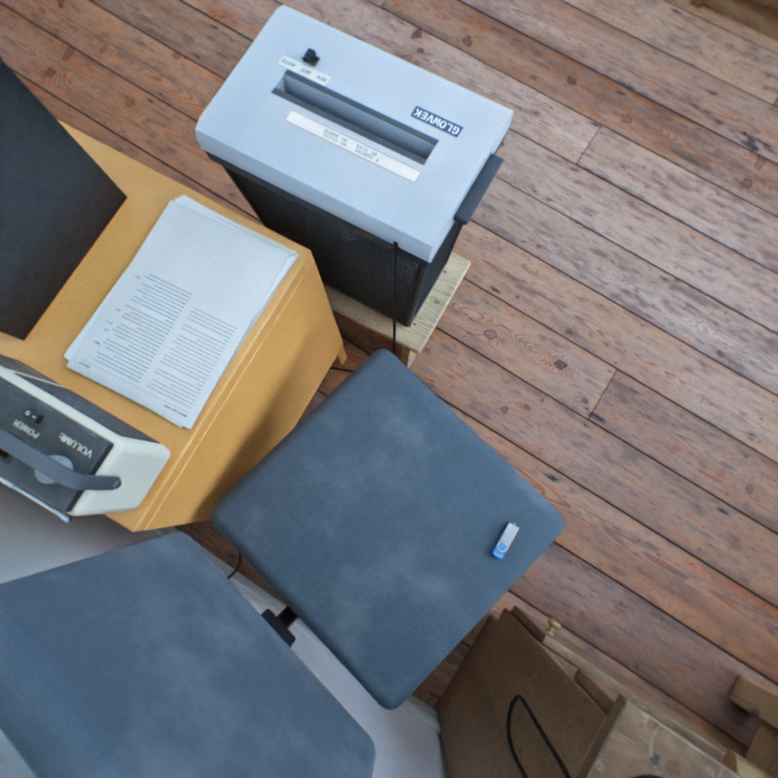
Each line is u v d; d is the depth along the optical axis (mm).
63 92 1509
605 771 562
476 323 1356
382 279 848
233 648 540
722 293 1365
